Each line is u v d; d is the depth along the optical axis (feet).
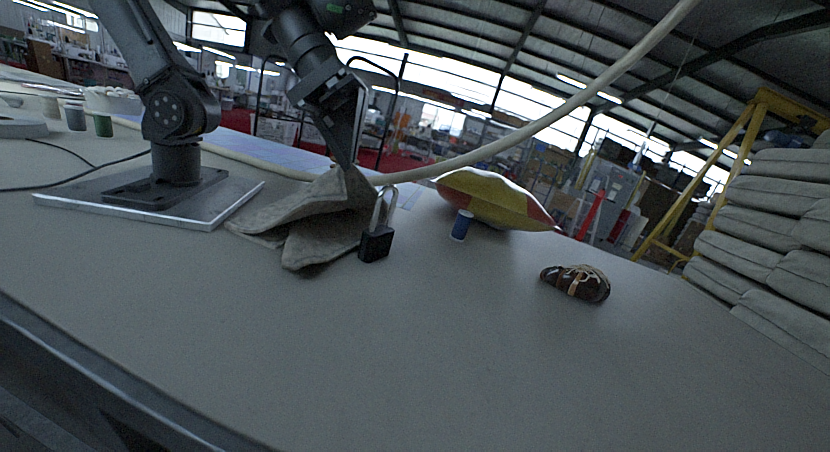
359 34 38.951
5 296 0.384
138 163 1.180
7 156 0.812
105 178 0.858
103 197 0.708
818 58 14.071
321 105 0.924
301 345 0.576
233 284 0.672
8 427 0.799
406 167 19.547
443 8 26.493
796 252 2.304
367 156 19.366
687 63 20.059
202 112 0.877
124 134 1.553
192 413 0.359
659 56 21.315
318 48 0.808
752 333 1.597
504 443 0.481
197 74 0.884
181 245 0.732
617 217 15.861
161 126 0.805
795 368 1.210
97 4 0.633
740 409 0.740
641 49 0.998
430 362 0.654
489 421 0.525
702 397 0.758
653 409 0.657
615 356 0.877
